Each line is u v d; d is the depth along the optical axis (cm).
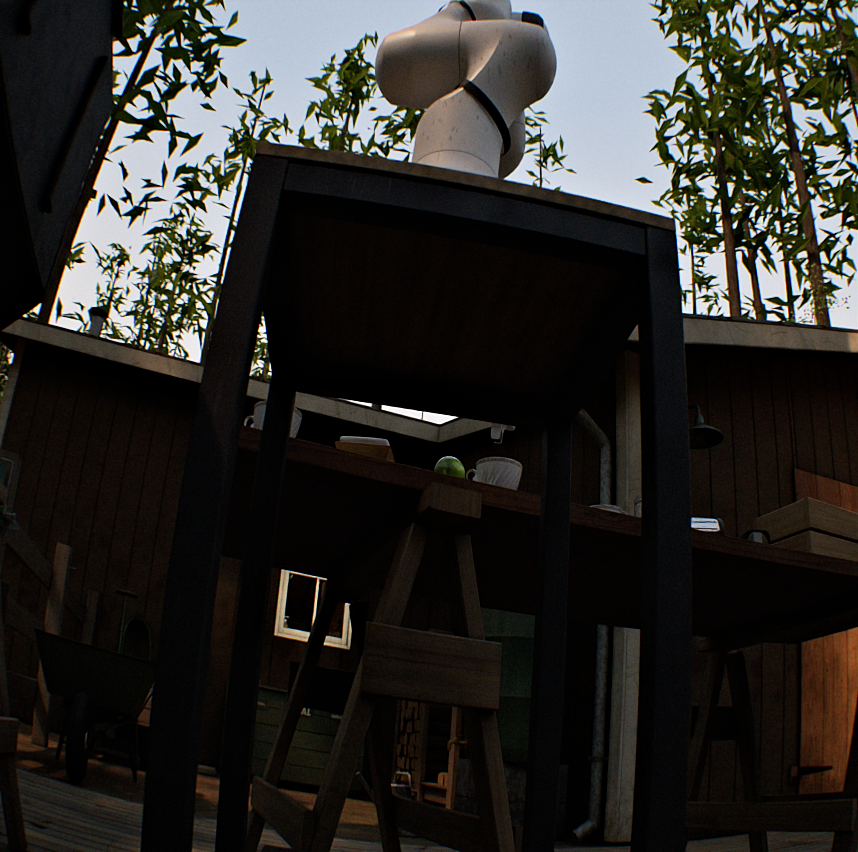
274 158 63.8
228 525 153.6
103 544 584.6
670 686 53.8
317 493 128.6
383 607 116.3
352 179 64.5
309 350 95.0
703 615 196.3
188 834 45.6
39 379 601.2
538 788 83.1
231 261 59.7
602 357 83.7
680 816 50.4
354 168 64.9
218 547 53.3
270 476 90.6
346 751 105.4
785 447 456.0
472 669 115.8
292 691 171.3
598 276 76.1
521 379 97.2
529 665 374.8
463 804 370.5
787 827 155.0
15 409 584.1
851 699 414.9
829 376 497.3
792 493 446.5
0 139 42.5
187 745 46.7
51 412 597.8
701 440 402.6
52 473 583.2
